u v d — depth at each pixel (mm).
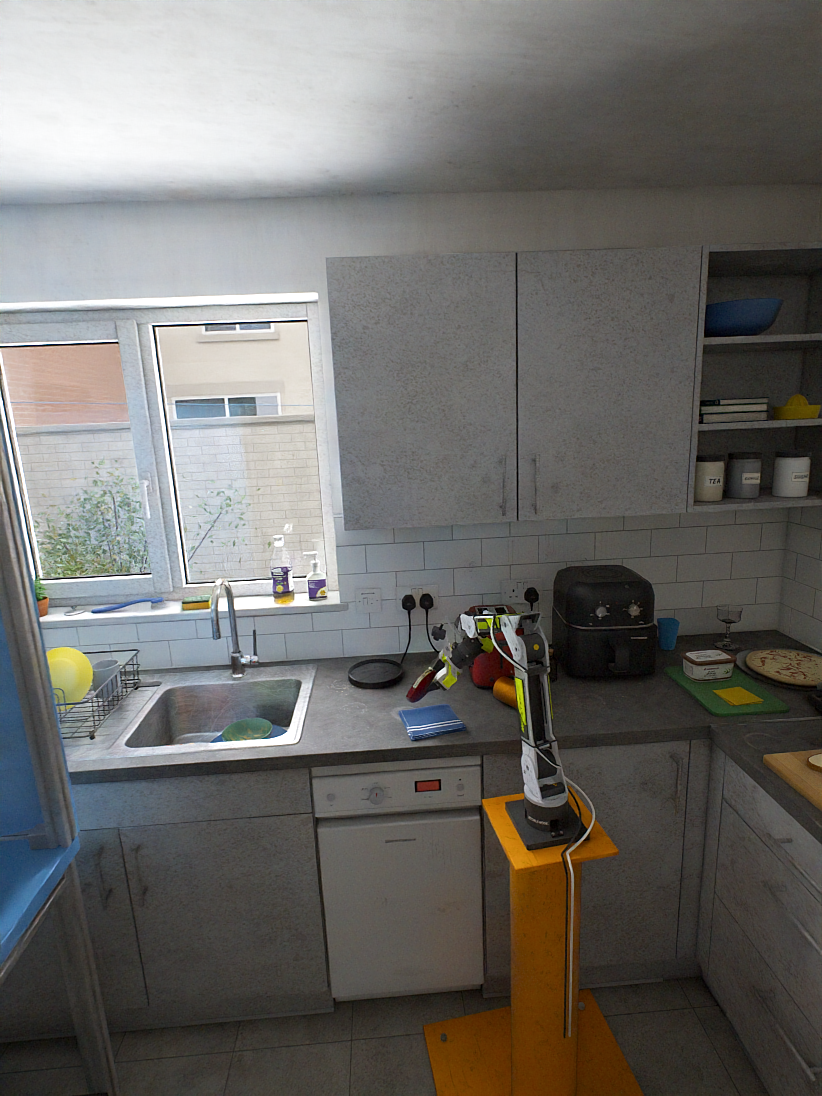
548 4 971
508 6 971
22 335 1889
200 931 1573
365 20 989
